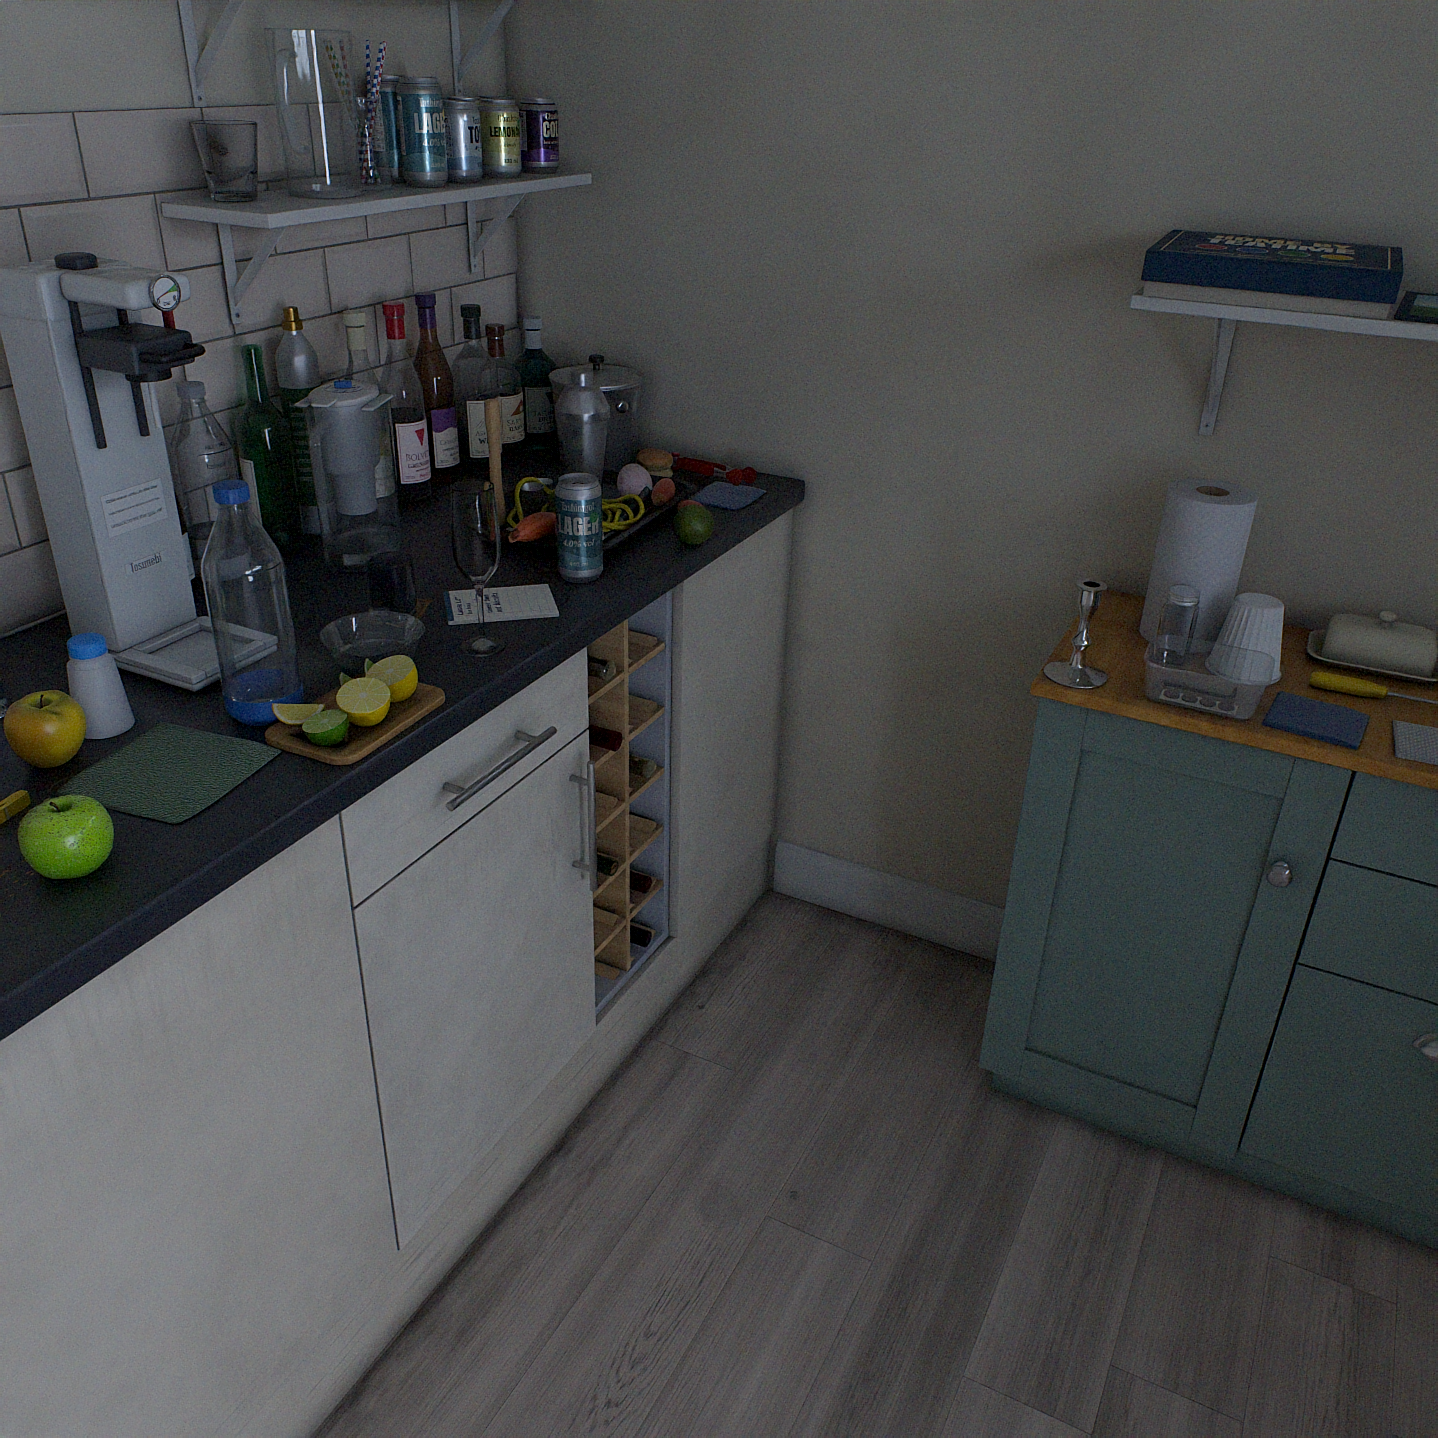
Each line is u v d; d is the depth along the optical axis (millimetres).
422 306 2072
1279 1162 1948
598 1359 1744
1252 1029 1875
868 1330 1794
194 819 1259
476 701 1522
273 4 1763
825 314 2142
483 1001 1748
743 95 2054
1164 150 1810
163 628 1582
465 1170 1817
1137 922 1899
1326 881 1728
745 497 2179
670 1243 1915
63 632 1635
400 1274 1740
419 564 1877
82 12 1523
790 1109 2162
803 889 2671
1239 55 1722
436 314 2209
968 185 1952
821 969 2491
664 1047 2286
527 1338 1769
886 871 2566
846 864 2600
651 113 2138
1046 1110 2176
